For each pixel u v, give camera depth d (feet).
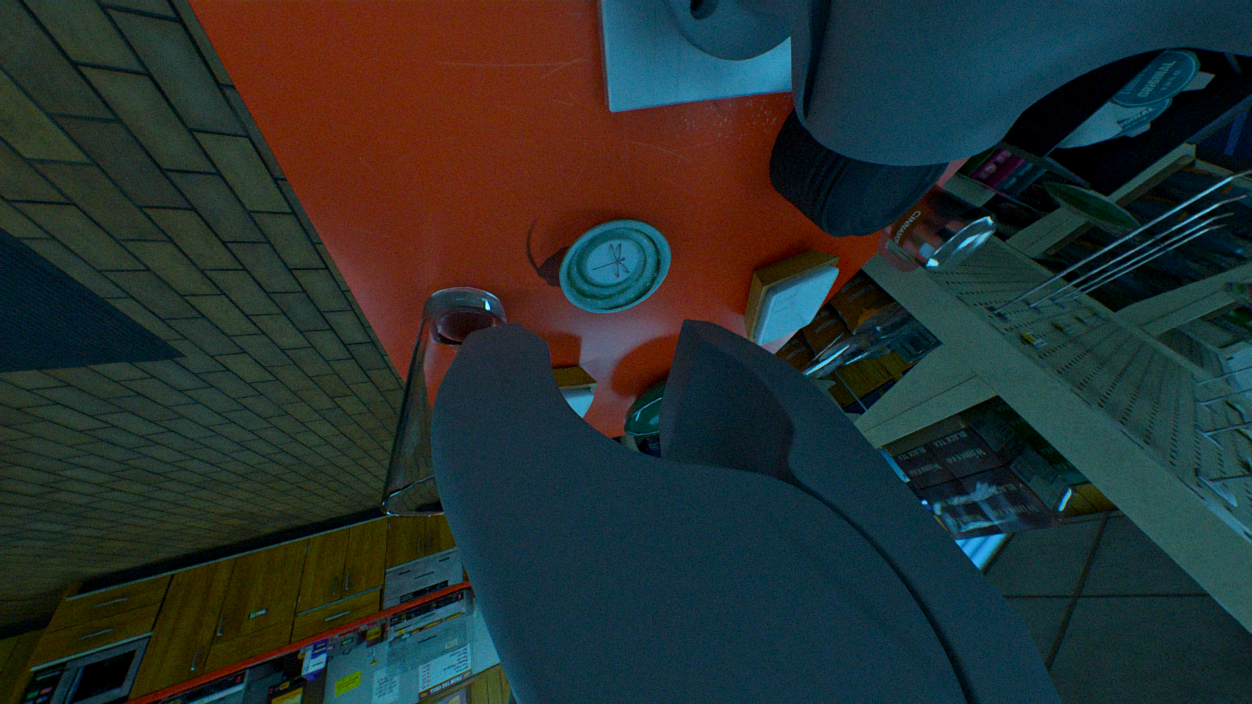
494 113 0.507
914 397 1.482
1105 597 5.006
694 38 0.461
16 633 6.665
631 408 1.514
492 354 0.249
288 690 6.930
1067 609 5.157
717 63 0.526
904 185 0.662
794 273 1.064
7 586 5.456
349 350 4.078
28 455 3.474
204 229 2.491
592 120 0.569
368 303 0.698
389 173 0.518
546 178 0.625
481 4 0.403
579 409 1.257
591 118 0.566
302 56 0.379
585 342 1.141
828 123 0.330
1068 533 7.246
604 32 0.444
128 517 5.138
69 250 2.248
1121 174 0.774
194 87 1.894
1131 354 1.837
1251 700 2.914
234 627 6.569
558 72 0.493
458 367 0.227
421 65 0.428
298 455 5.515
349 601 7.436
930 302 1.334
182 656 6.081
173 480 4.809
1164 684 3.428
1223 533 0.769
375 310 0.719
